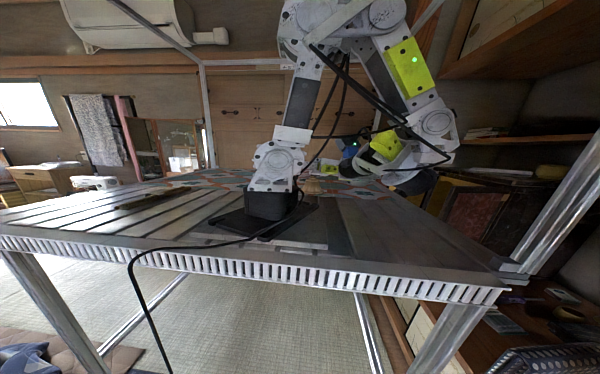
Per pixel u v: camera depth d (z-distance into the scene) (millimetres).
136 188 615
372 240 316
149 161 1704
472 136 945
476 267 251
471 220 682
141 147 1636
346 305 1031
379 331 900
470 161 1095
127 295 1052
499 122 1001
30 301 994
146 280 1170
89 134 1772
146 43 1427
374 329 899
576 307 642
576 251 718
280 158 301
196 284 1150
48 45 1591
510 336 534
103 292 1068
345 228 382
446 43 898
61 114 1831
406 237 331
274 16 1335
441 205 1116
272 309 991
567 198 202
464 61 770
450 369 576
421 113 274
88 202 466
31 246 308
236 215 358
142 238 304
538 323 577
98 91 1698
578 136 521
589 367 369
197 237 305
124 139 1859
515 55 695
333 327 903
